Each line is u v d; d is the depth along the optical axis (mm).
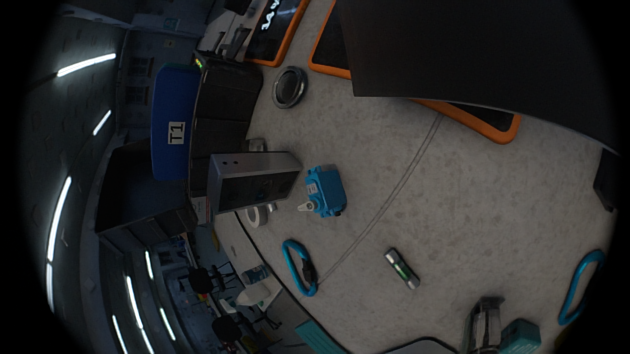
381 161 168
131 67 4336
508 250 77
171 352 2158
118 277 2316
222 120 289
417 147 143
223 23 581
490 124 88
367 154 178
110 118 3837
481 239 99
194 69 280
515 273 65
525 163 73
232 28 471
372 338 165
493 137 88
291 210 263
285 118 263
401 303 146
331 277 215
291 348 1765
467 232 110
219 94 260
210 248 4092
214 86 245
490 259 89
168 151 278
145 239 270
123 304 1763
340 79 194
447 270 118
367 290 177
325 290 224
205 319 5253
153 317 3038
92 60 1260
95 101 2212
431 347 93
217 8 4323
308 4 222
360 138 182
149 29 3657
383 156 166
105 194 244
